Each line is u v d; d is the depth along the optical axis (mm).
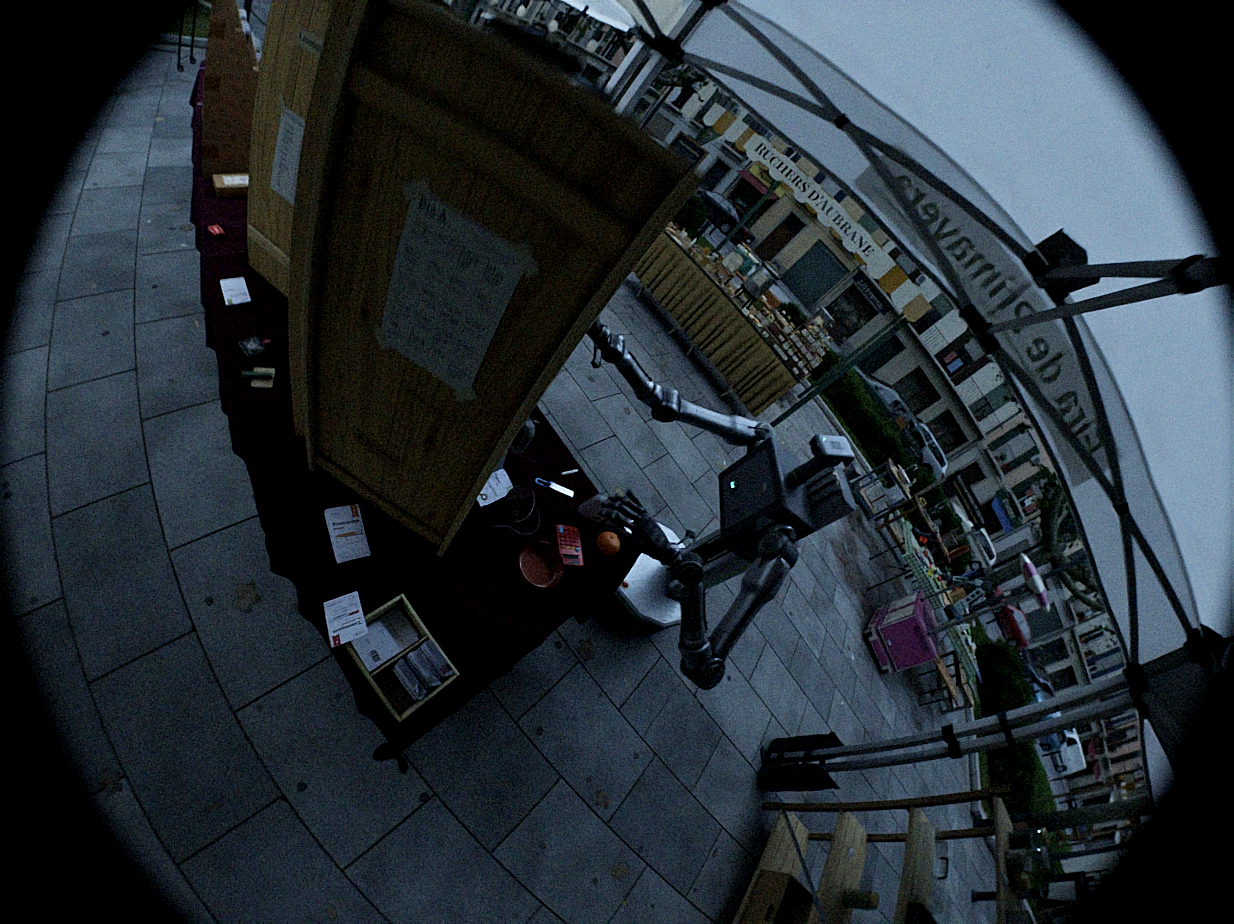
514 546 896
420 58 211
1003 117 470
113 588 626
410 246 339
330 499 676
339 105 228
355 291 387
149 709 564
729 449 3508
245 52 542
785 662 2378
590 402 2616
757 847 1450
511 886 893
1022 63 340
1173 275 183
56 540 529
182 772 545
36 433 548
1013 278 723
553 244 319
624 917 982
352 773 858
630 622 1635
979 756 3654
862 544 4573
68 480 609
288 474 639
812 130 898
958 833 961
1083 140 342
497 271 345
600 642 1687
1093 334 617
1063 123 360
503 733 1221
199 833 485
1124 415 606
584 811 1194
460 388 459
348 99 231
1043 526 6336
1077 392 687
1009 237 672
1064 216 500
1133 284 422
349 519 674
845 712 2480
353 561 649
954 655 3928
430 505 667
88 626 527
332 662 1010
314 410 558
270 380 690
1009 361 778
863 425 7257
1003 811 810
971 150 621
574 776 1263
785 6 691
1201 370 333
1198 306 289
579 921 907
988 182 651
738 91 964
